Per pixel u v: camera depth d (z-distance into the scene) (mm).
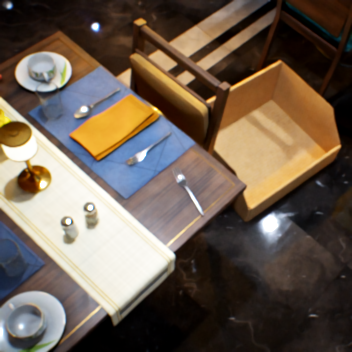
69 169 1539
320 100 2450
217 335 2101
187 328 2097
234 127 2637
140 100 1705
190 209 1535
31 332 1277
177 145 1639
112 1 2961
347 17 2214
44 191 1492
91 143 1575
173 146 1635
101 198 1508
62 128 1606
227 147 2569
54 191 1497
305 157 2611
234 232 2345
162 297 2145
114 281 1391
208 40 2922
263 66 2813
